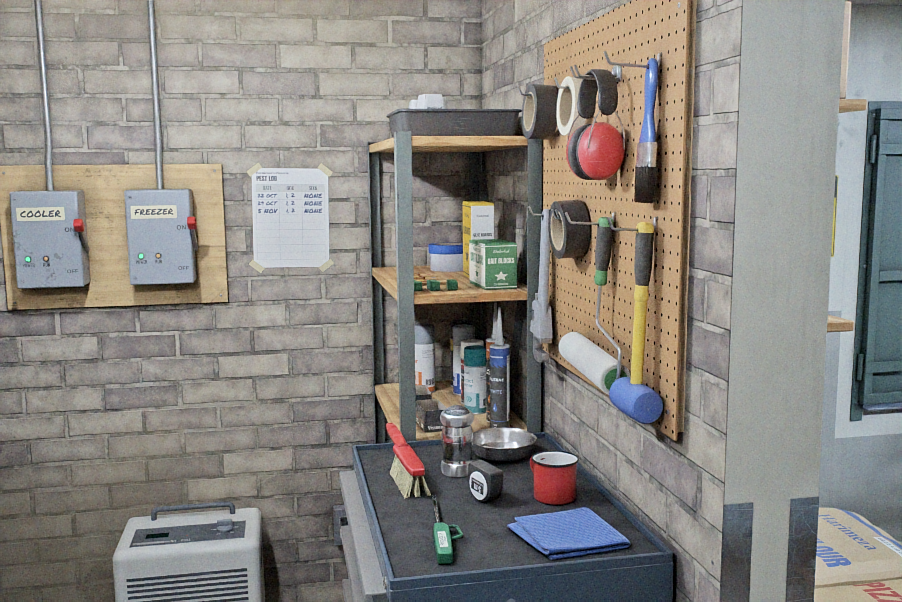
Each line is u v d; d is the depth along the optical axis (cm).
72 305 248.1
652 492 150.6
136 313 253.3
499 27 239.6
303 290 261.5
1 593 257.3
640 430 154.7
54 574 259.3
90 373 253.2
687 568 138.4
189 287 253.6
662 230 138.1
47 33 238.4
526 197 220.0
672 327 135.9
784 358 124.8
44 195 233.6
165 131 247.8
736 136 118.7
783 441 126.7
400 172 196.4
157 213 239.7
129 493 260.2
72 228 236.1
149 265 241.3
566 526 151.1
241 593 236.6
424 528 153.8
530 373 209.1
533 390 209.9
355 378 268.4
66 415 253.6
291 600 274.5
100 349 252.8
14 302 244.9
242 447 264.7
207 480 264.1
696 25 128.6
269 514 269.3
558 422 201.2
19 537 256.0
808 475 128.3
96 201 245.4
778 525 128.5
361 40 254.5
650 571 140.3
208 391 260.4
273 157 254.4
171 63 245.5
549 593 137.4
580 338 168.1
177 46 245.2
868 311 295.8
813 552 130.2
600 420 174.2
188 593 233.8
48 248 235.7
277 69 251.2
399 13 255.4
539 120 182.8
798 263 123.1
